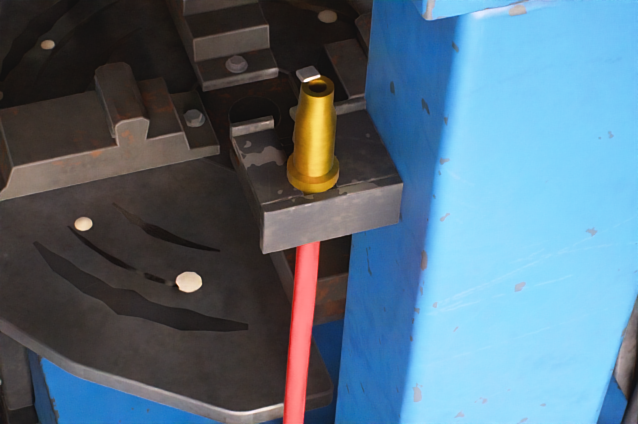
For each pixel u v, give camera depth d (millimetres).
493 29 644
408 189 754
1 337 1489
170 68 1370
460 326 797
